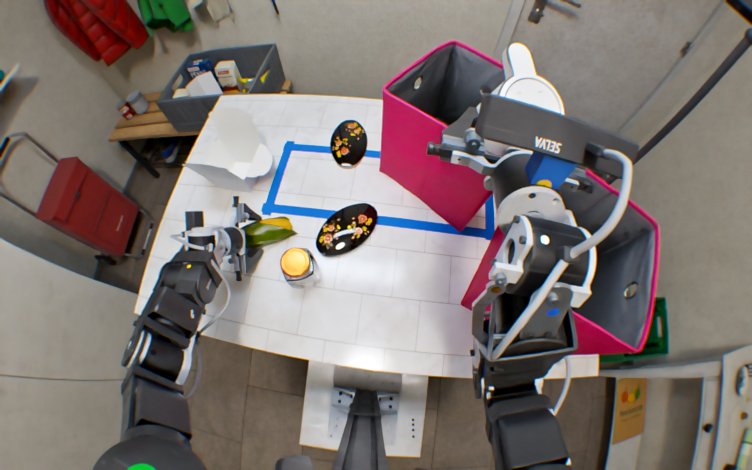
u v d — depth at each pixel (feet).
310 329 1.996
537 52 3.161
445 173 1.836
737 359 1.316
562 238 0.525
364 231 2.198
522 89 0.746
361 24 3.223
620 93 3.295
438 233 2.267
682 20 1.635
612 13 2.171
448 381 3.979
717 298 2.179
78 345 2.251
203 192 2.397
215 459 3.421
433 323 2.018
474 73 1.975
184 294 1.171
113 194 3.746
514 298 0.744
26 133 2.094
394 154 2.081
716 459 0.958
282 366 4.038
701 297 2.515
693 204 2.811
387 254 2.203
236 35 3.357
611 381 3.826
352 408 1.739
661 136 1.273
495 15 2.803
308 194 2.384
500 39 3.089
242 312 2.027
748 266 1.646
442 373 1.889
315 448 3.596
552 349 0.633
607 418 3.577
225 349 4.095
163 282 1.217
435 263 2.180
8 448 0.795
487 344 0.711
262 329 1.987
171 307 1.084
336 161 2.454
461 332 1.993
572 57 3.049
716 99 1.980
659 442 2.466
